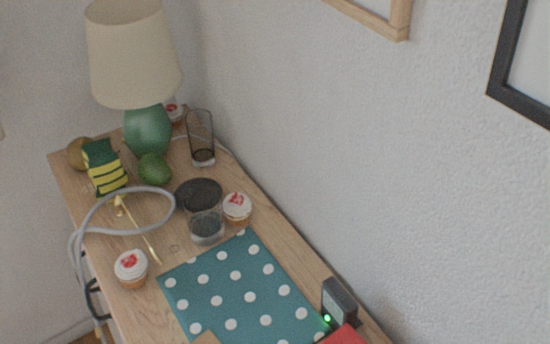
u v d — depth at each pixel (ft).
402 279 2.814
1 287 5.330
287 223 3.760
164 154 4.340
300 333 3.065
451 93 2.074
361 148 2.751
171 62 3.854
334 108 2.853
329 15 2.617
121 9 4.002
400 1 2.047
